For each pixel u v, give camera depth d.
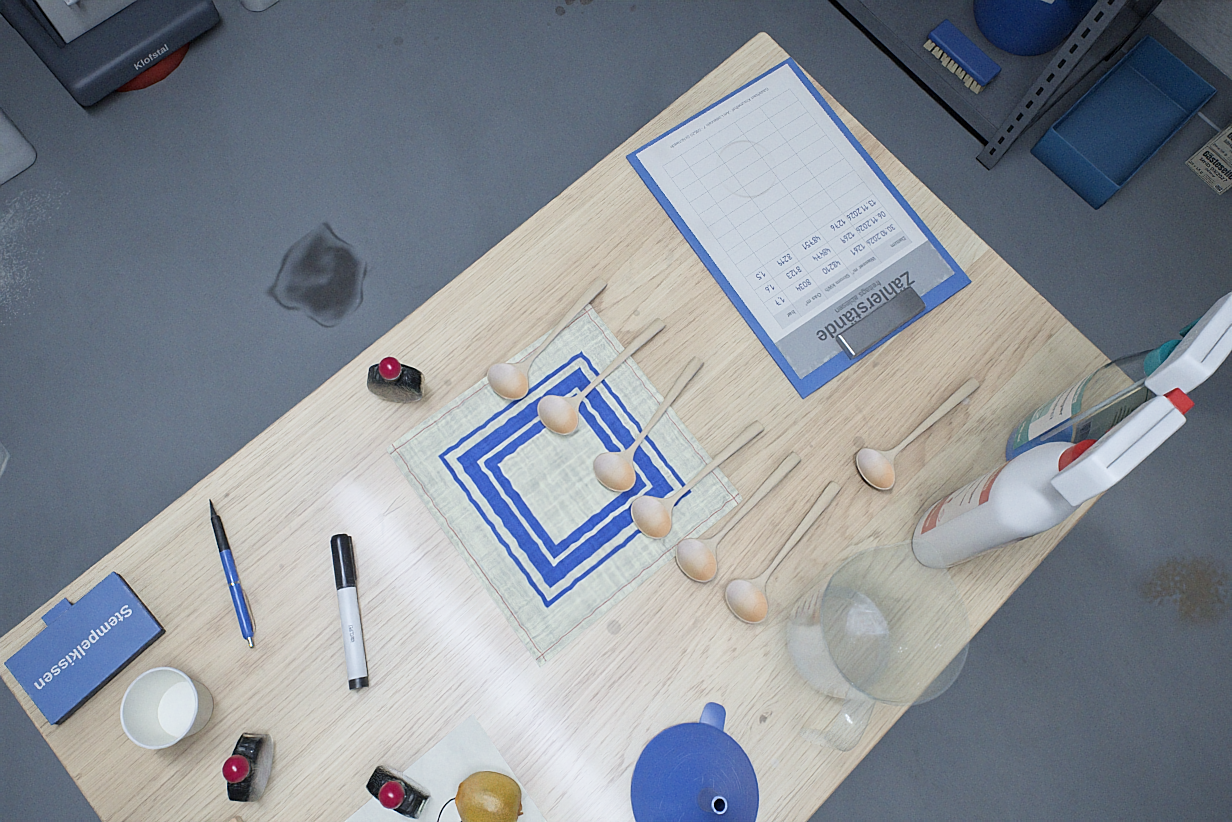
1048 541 0.898
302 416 0.891
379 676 0.827
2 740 1.584
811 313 0.948
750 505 0.883
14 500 1.698
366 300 1.846
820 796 0.820
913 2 2.003
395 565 0.856
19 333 1.787
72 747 0.797
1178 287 1.956
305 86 1.976
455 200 1.920
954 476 0.911
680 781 0.767
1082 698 1.703
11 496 1.699
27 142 1.860
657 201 0.980
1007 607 1.743
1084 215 1.993
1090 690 1.708
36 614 0.826
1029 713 1.690
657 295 0.949
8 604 1.646
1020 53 1.970
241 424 1.760
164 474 1.726
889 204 0.990
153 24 1.869
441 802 0.800
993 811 1.638
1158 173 2.033
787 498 0.895
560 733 0.822
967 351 0.951
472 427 0.896
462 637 0.841
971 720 1.680
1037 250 1.963
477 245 1.894
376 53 2.010
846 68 2.068
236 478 0.871
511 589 0.855
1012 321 0.963
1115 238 1.981
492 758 0.813
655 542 0.875
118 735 0.802
